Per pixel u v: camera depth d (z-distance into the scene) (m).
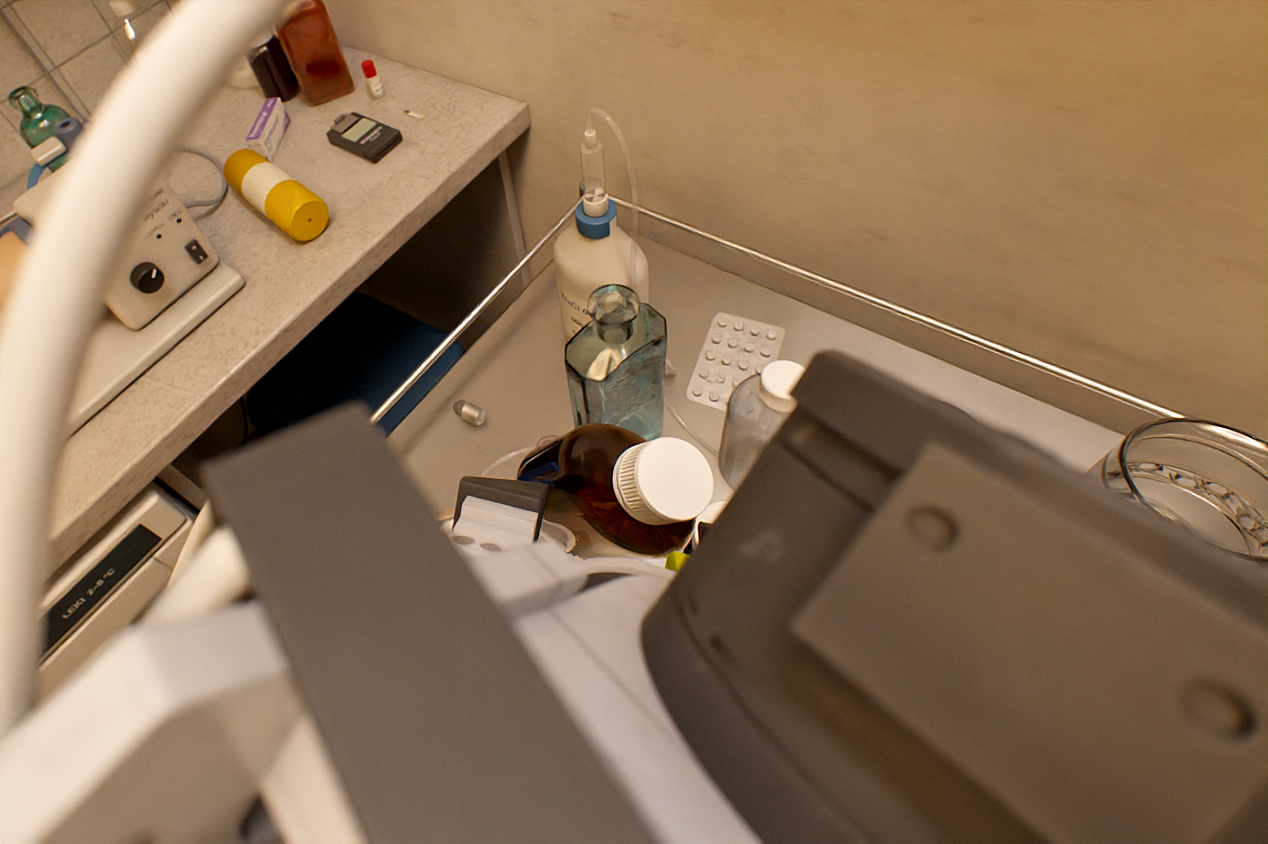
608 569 0.166
